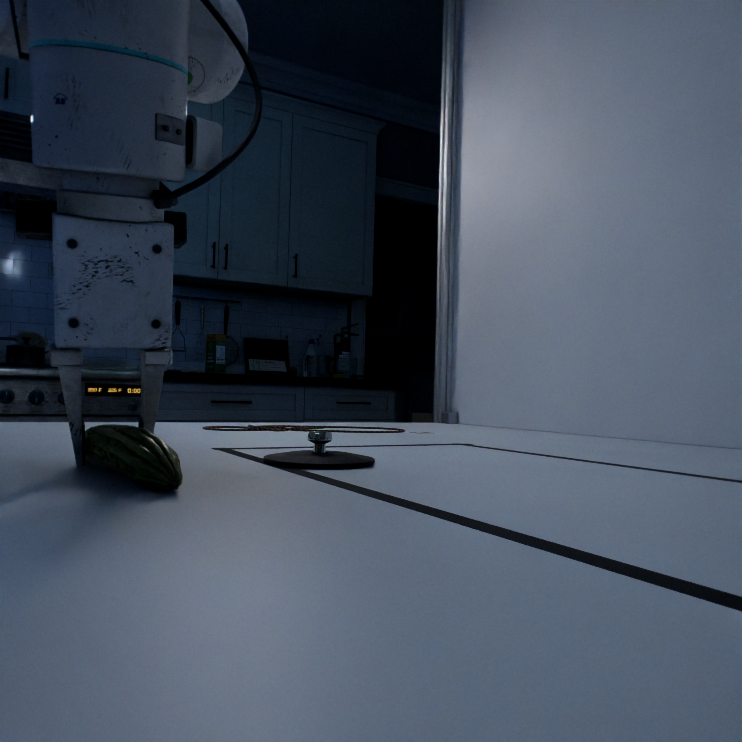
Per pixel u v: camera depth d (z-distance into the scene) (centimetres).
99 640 16.7
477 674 15.3
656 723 13.2
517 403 132.0
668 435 101.7
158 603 19.7
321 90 384.4
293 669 15.3
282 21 326.2
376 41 342.3
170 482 39.1
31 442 72.2
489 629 18.2
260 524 31.6
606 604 20.7
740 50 93.9
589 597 21.4
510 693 14.3
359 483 46.8
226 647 16.5
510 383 134.0
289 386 310.4
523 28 134.6
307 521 32.6
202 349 350.1
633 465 65.1
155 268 44.3
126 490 40.8
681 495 45.3
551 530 32.1
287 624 18.2
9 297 305.4
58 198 42.3
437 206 428.4
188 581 22.0
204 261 319.7
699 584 23.3
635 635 18.1
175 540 27.8
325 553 26.3
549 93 127.3
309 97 382.6
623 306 110.1
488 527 32.3
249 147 331.8
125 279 43.6
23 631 17.1
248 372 347.5
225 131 324.8
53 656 15.6
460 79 153.1
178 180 43.8
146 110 39.9
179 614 18.8
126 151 39.8
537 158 129.6
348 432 105.1
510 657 16.3
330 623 18.4
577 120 120.7
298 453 58.1
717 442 94.7
